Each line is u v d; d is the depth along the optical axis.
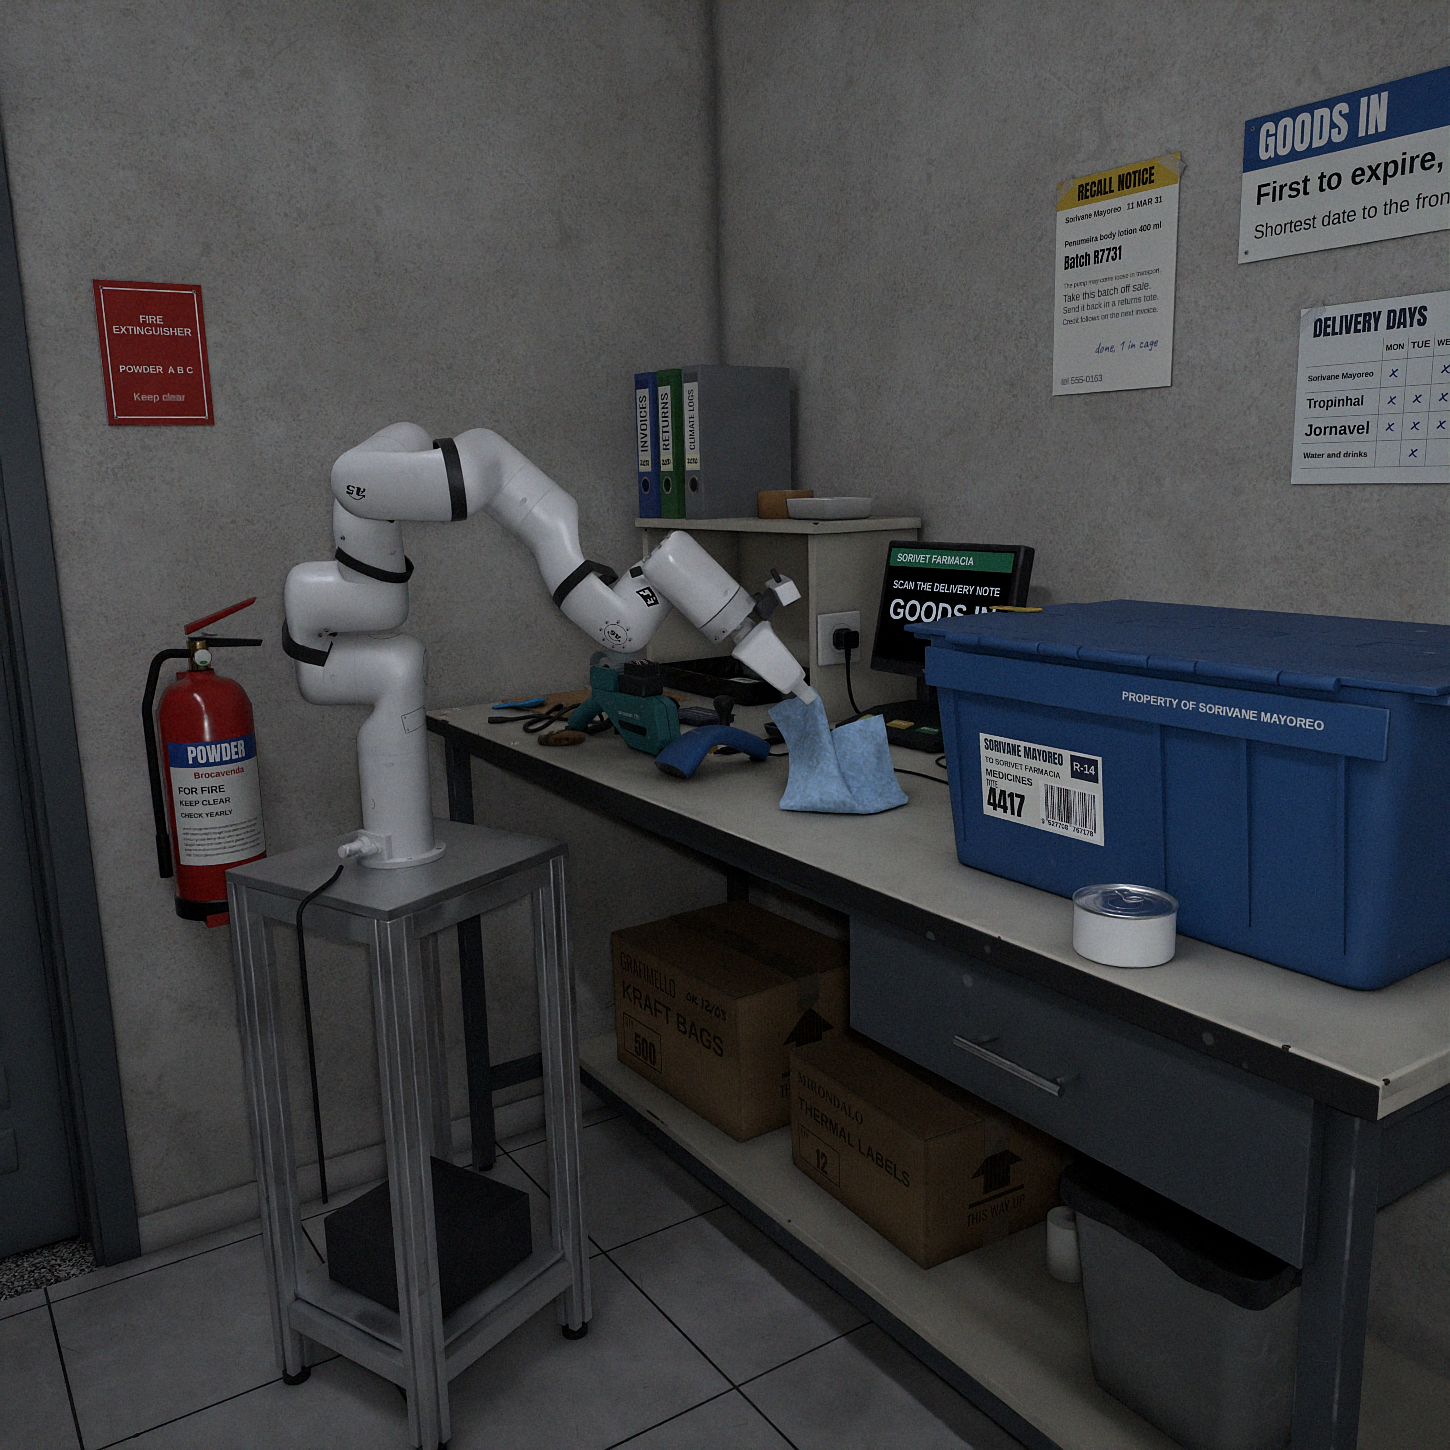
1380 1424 1.491
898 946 1.290
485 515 2.399
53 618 2.020
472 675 2.432
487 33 2.269
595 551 2.536
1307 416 1.583
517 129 2.324
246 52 2.062
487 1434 1.805
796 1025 2.184
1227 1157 0.987
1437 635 1.155
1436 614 1.486
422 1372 1.717
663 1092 2.336
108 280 2.000
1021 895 1.259
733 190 2.518
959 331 2.060
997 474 2.030
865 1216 1.911
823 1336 1.991
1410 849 0.982
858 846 1.436
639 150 2.461
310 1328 1.855
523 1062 2.511
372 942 1.618
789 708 1.635
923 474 2.171
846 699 2.155
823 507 2.118
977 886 1.289
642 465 2.471
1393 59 1.447
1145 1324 1.468
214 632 2.166
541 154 2.356
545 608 2.495
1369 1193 0.938
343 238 2.186
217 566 2.153
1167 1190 1.041
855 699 2.166
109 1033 2.158
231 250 2.093
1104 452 1.851
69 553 2.029
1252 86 1.592
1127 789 1.150
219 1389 1.908
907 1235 1.823
